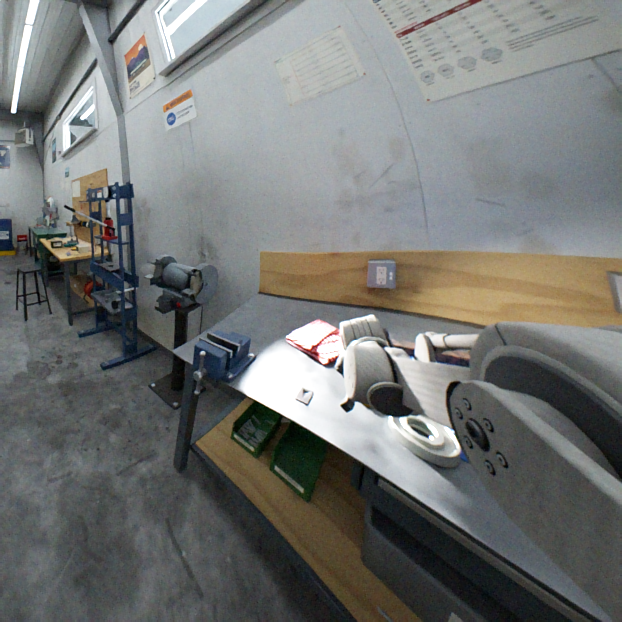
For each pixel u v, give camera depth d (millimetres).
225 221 1149
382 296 286
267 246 869
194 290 950
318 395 169
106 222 1920
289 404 187
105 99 2831
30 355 1442
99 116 2989
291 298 644
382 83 376
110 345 1625
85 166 3397
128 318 1466
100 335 1820
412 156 283
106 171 2690
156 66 1851
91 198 2163
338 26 508
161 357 1339
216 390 799
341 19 486
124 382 1085
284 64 816
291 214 776
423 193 240
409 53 260
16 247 6216
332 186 598
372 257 366
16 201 6590
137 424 662
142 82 2045
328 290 499
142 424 656
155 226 1773
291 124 808
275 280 766
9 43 3886
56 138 5358
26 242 6212
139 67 2094
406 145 304
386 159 376
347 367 105
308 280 605
